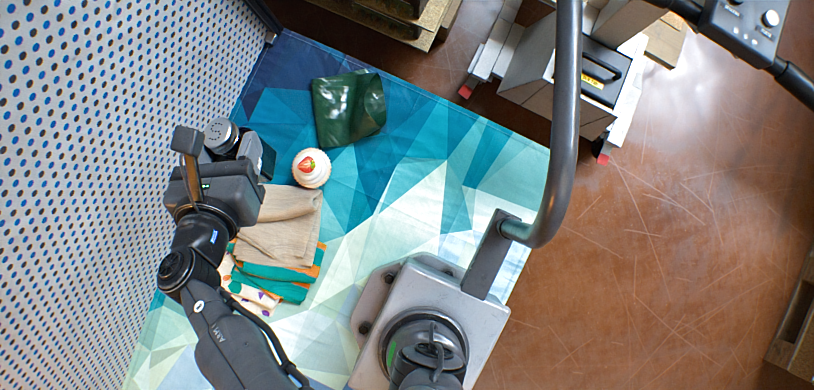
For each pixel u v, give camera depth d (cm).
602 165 165.9
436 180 88.8
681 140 166.2
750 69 166.9
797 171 166.0
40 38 37.5
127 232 69.0
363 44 166.9
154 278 85.4
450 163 88.9
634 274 165.0
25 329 50.9
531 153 88.9
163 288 42.5
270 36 87.6
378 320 71.1
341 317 88.2
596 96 113.0
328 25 167.1
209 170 51.4
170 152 72.7
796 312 162.4
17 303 47.9
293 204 83.9
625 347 164.4
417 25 133.0
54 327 57.2
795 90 52.2
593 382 164.0
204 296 40.9
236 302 41.8
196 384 87.8
